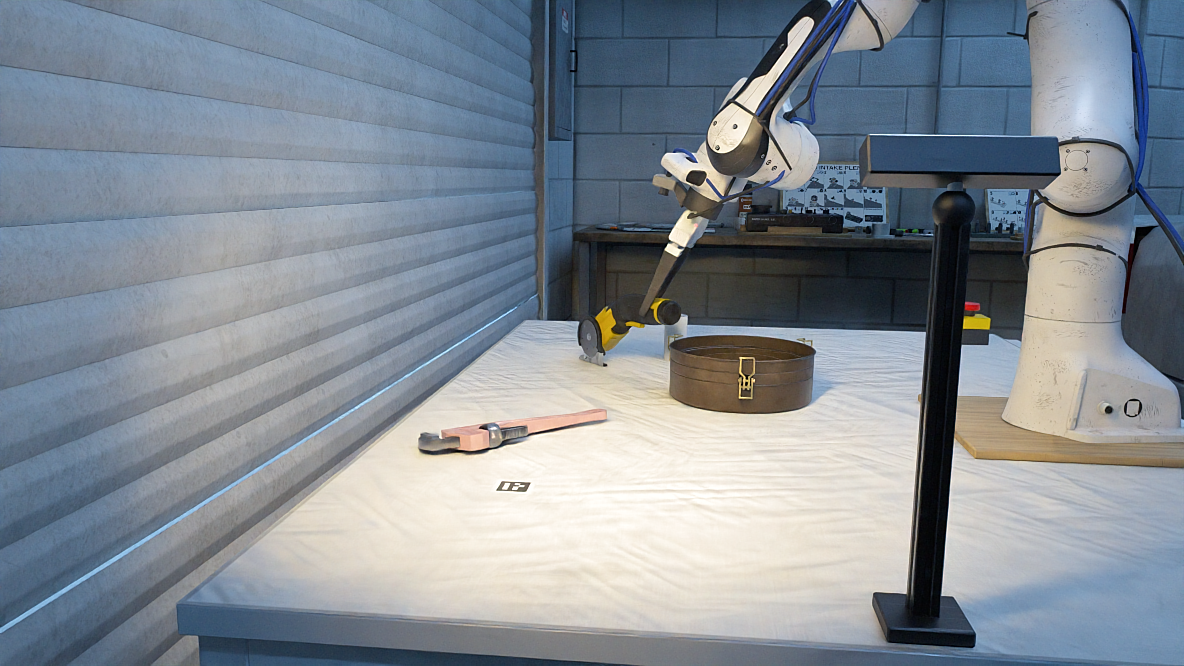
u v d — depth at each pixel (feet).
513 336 6.313
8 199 2.718
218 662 2.392
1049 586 2.512
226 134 3.897
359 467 3.449
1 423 2.682
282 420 4.437
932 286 2.151
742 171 4.232
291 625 2.315
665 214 13.999
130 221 3.269
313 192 4.751
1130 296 7.000
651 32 13.597
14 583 2.755
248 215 4.079
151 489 3.421
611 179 14.023
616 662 2.237
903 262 13.659
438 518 2.947
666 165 4.653
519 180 9.584
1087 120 3.552
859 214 13.027
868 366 5.459
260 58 4.192
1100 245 3.790
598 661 2.242
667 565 2.614
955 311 2.113
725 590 2.460
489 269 8.383
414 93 6.293
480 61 7.938
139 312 3.304
